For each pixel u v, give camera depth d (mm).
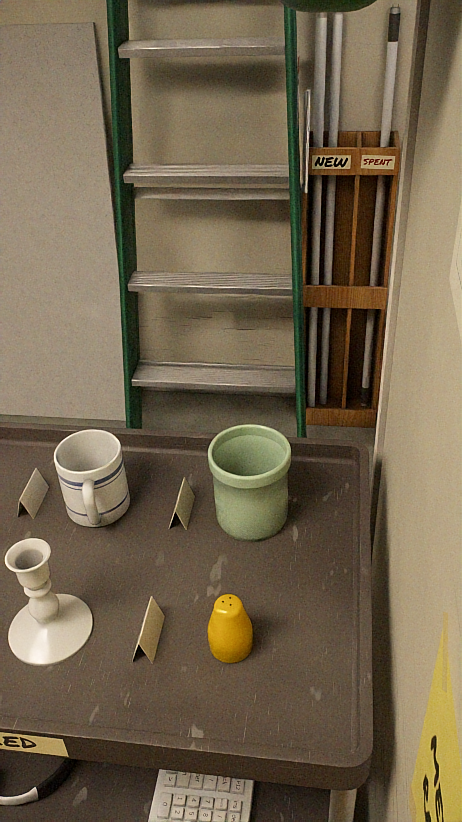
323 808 999
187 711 725
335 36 1856
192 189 2001
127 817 1002
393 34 1834
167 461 1022
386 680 830
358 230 2176
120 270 2043
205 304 2432
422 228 685
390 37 1841
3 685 757
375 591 1078
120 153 1896
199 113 2059
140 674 760
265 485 834
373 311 2287
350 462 1001
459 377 442
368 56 1911
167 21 1927
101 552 895
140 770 1052
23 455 1047
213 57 1965
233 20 1904
